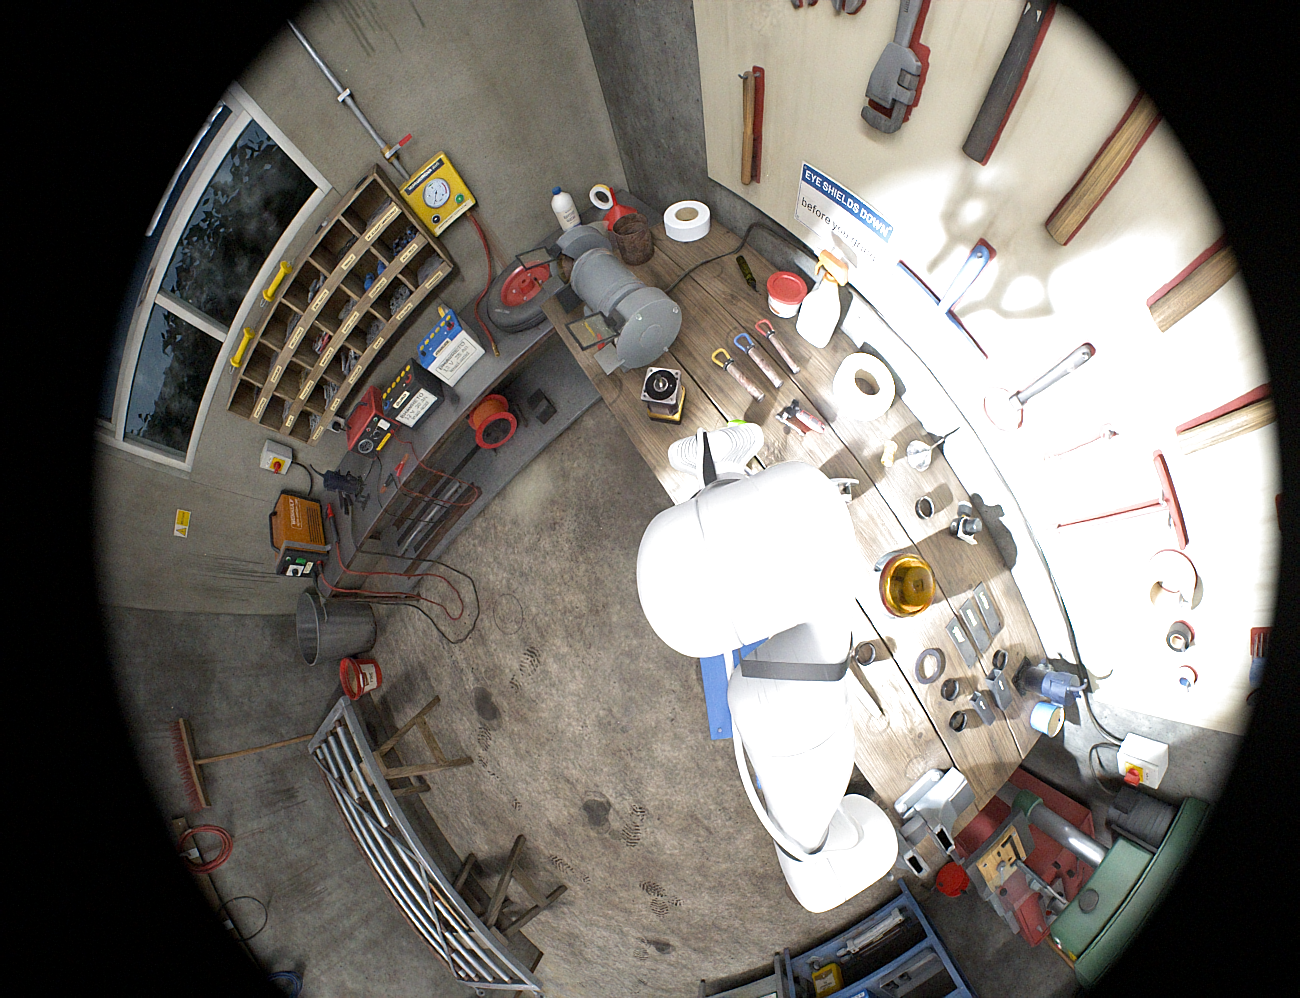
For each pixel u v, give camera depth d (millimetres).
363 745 960
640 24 405
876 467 759
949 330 483
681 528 140
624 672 1615
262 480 800
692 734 1527
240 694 696
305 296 556
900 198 398
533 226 1123
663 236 950
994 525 668
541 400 1605
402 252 697
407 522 1716
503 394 1757
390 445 1130
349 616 1598
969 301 417
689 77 506
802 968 1008
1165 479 162
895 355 709
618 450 1805
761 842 1372
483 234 999
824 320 719
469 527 1846
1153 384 150
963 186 282
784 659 165
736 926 1256
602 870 1416
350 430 980
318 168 334
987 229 297
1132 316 146
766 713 148
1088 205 120
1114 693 331
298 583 1317
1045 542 494
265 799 517
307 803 769
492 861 1466
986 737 597
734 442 301
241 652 823
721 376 839
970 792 500
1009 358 403
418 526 1661
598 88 737
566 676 1642
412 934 726
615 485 1775
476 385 1103
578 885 1402
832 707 143
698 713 1543
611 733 1568
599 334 829
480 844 1496
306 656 1304
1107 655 354
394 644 1794
